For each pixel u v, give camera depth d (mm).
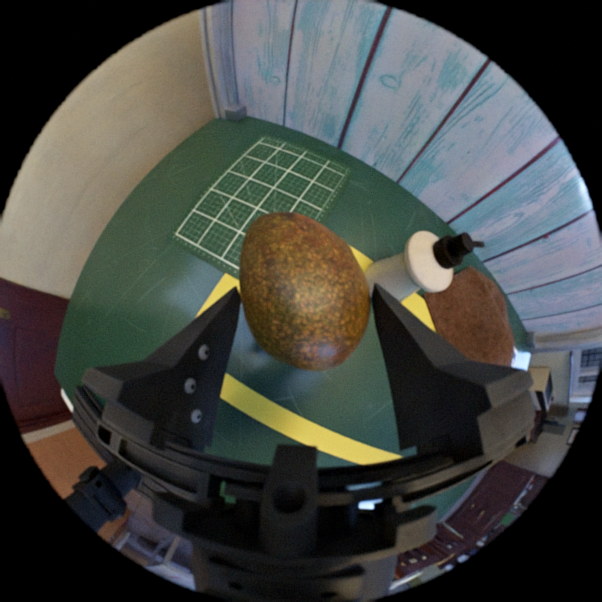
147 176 293
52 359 362
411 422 61
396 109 189
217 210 289
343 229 306
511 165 121
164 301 264
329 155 332
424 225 327
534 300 252
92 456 446
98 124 175
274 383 262
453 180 242
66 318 228
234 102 303
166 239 278
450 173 234
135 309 256
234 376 259
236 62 176
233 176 302
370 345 282
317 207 305
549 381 460
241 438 244
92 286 249
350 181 325
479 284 279
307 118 296
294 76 199
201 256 276
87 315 240
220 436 241
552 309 199
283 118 318
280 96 259
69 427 430
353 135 289
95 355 232
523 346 325
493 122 88
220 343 86
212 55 133
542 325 258
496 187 179
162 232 279
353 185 324
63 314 418
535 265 201
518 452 823
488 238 277
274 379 263
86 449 444
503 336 206
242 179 302
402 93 153
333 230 304
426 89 121
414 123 195
